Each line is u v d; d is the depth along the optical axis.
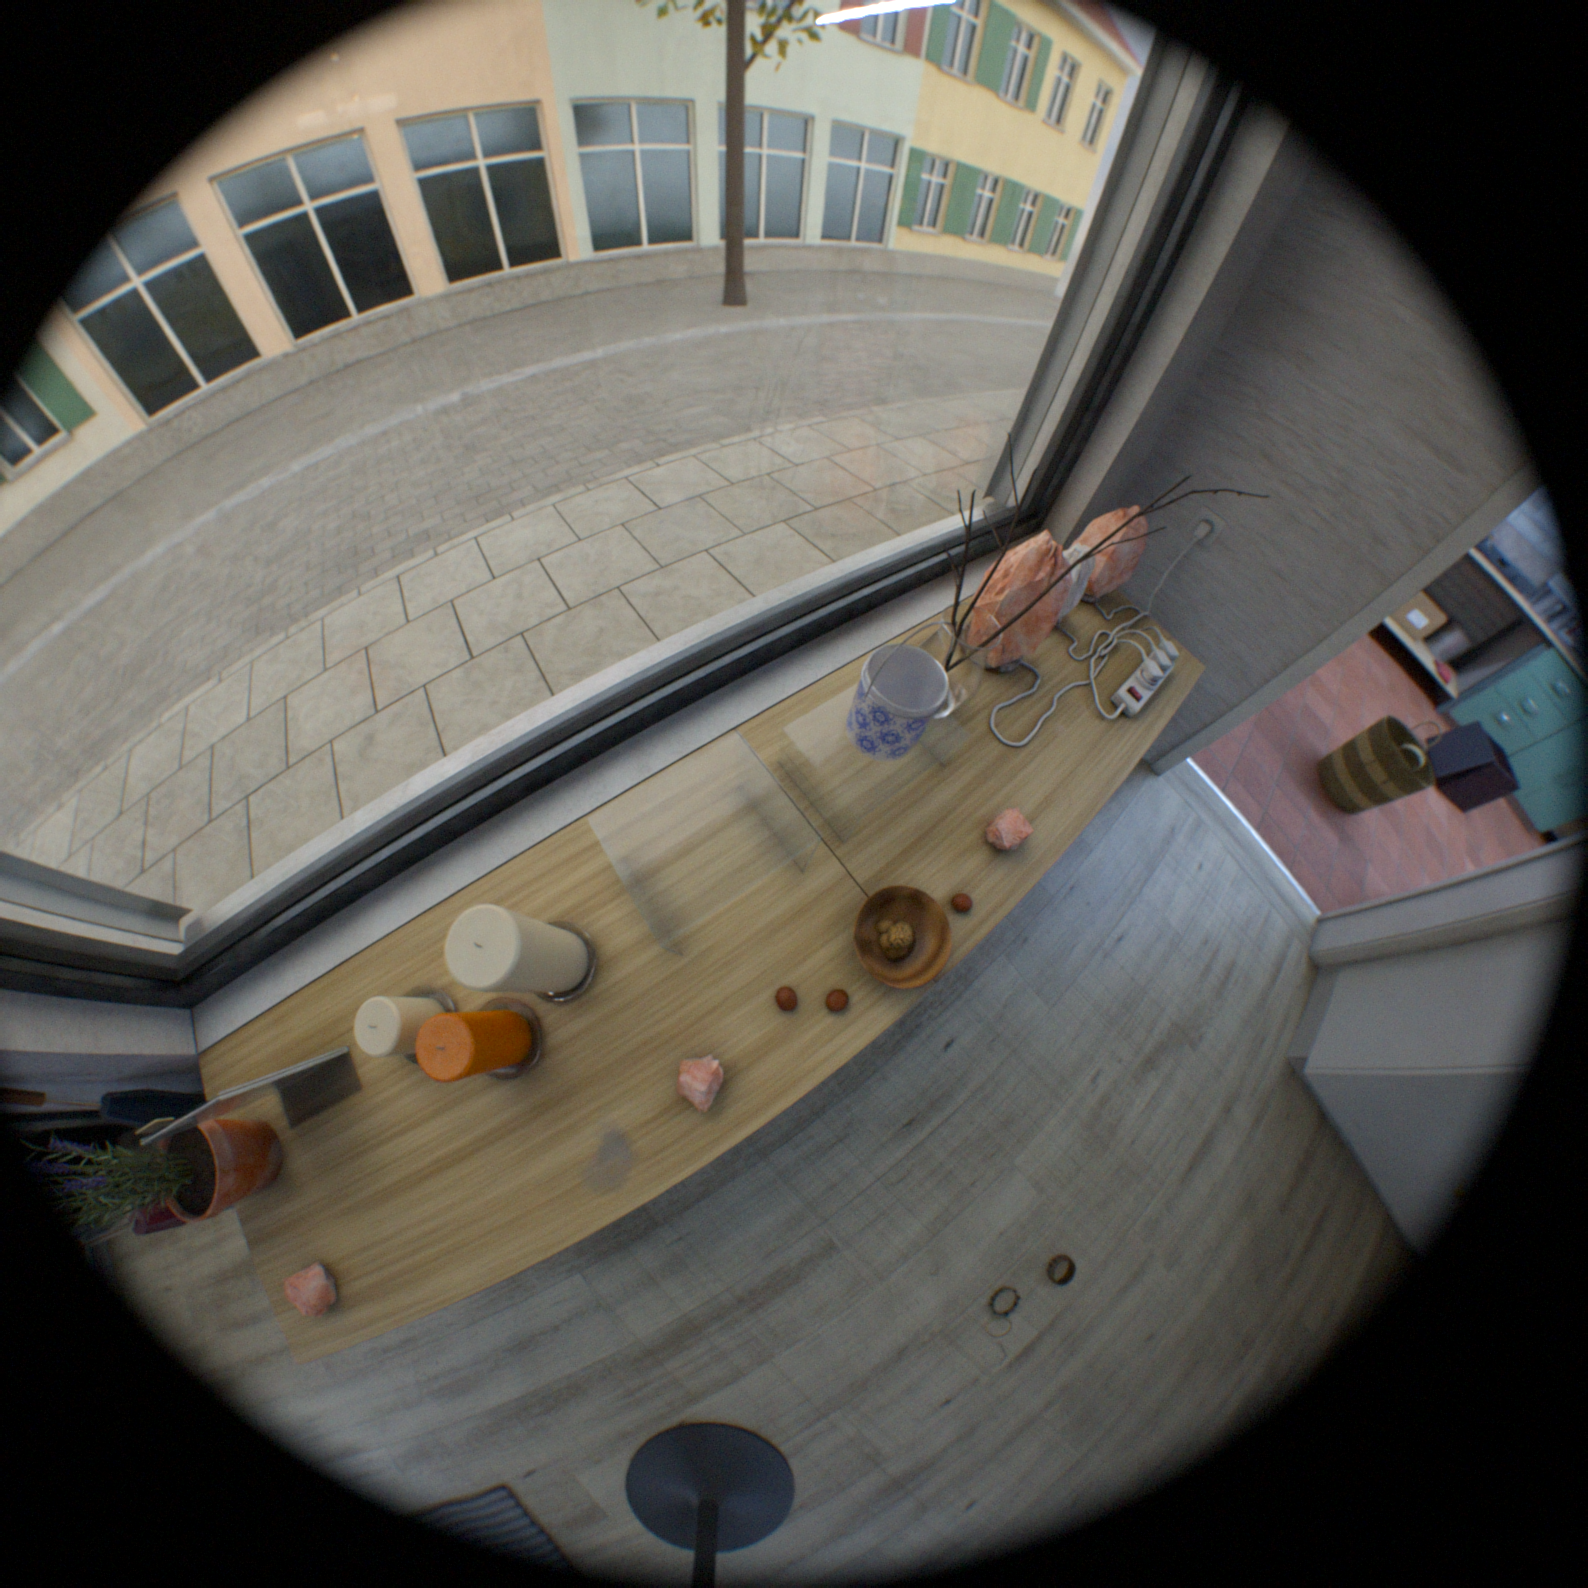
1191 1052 0.898
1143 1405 0.456
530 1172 0.411
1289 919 1.060
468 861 0.595
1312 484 0.606
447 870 0.586
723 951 0.552
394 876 0.570
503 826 0.623
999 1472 0.423
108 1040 0.293
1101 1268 0.660
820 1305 0.668
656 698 0.668
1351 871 1.132
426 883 0.575
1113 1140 0.812
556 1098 0.456
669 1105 0.461
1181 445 0.809
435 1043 0.362
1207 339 0.585
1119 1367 0.523
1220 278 0.438
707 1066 0.451
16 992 0.205
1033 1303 0.638
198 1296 0.461
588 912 0.569
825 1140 0.851
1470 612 1.448
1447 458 0.356
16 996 0.203
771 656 0.762
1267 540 0.749
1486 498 0.323
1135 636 0.865
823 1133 0.859
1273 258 0.421
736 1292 0.682
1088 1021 0.961
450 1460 0.403
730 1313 0.658
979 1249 0.716
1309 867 1.147
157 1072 0.368
